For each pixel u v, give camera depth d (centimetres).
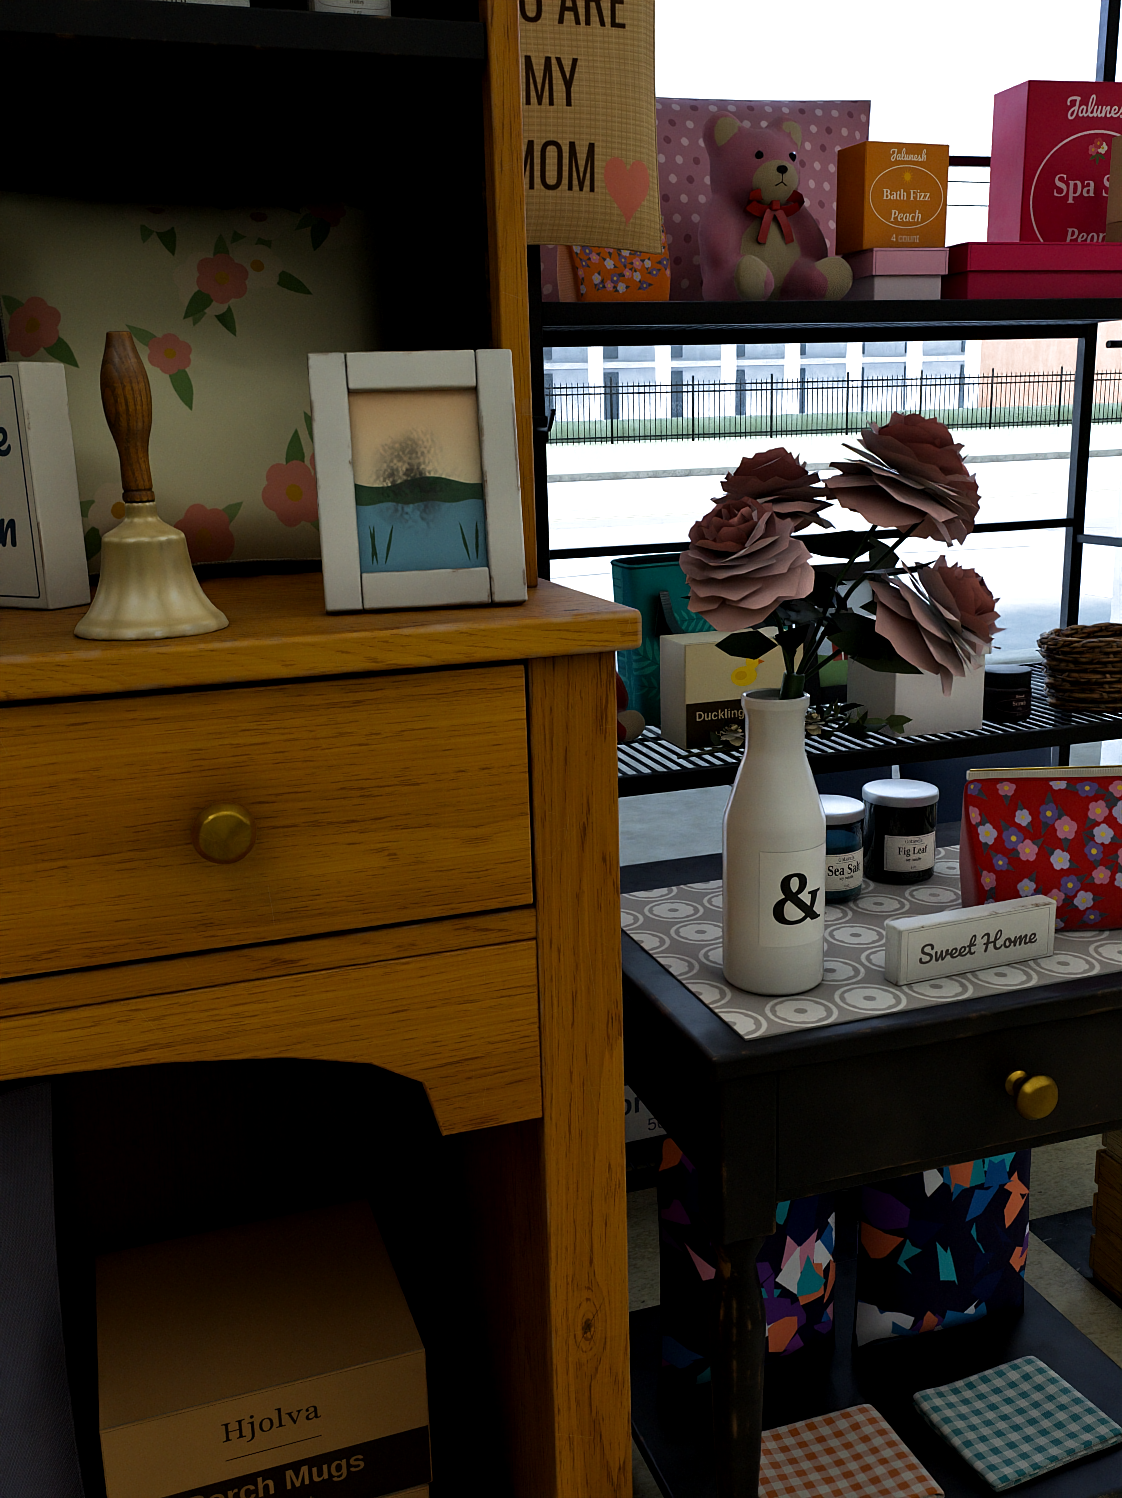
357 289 104.2
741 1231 94.9
